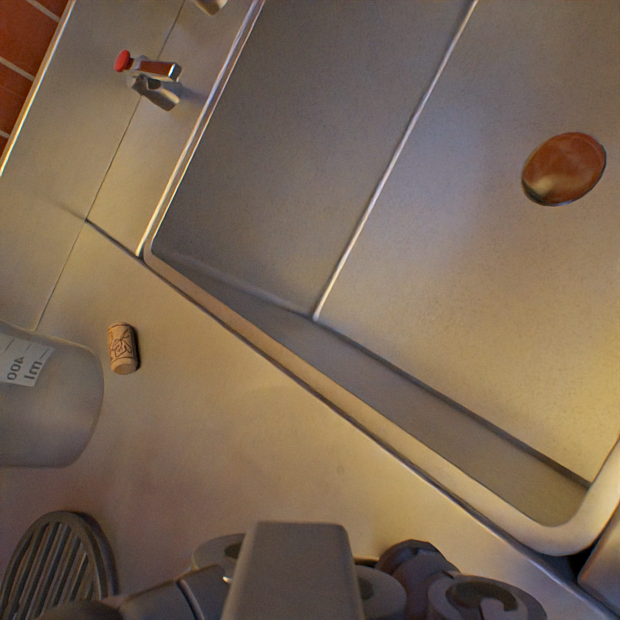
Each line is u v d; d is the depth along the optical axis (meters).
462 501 0.256
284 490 0.325
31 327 0.624
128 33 0.566
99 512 0.448
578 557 0.557
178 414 0.412
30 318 0.619
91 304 0.553
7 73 0.546
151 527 0.399
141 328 0.478
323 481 0.308
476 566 0.242
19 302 0.604
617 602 0.205
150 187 0.533
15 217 0.567
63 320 0.587
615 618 0.206
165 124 0.546
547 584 0.222
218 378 0.392
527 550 0.232
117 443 0.457
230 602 0.053
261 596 0.053
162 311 0.463
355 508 0.290
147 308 0.480
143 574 0.391
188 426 0.401
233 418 0.371
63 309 0.594
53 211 0.589
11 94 0.556
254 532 0.069
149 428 0.432
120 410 0.467
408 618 0.133
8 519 0.553
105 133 0.591
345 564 0.061
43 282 0.612
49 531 0.460
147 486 0.415
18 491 0.554
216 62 0.510
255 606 0.051
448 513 0.256
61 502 0.493
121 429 0.458
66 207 0.596
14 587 0.475
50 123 0.553
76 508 0.473
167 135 0.537
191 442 0.394
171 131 0.534
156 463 0.415
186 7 0.583
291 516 0.317
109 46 0.559
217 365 0.396
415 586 0.141
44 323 0.618
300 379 0.344
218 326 0.407
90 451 0.482
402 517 0.271
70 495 0.485
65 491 0.493
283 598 0.053
